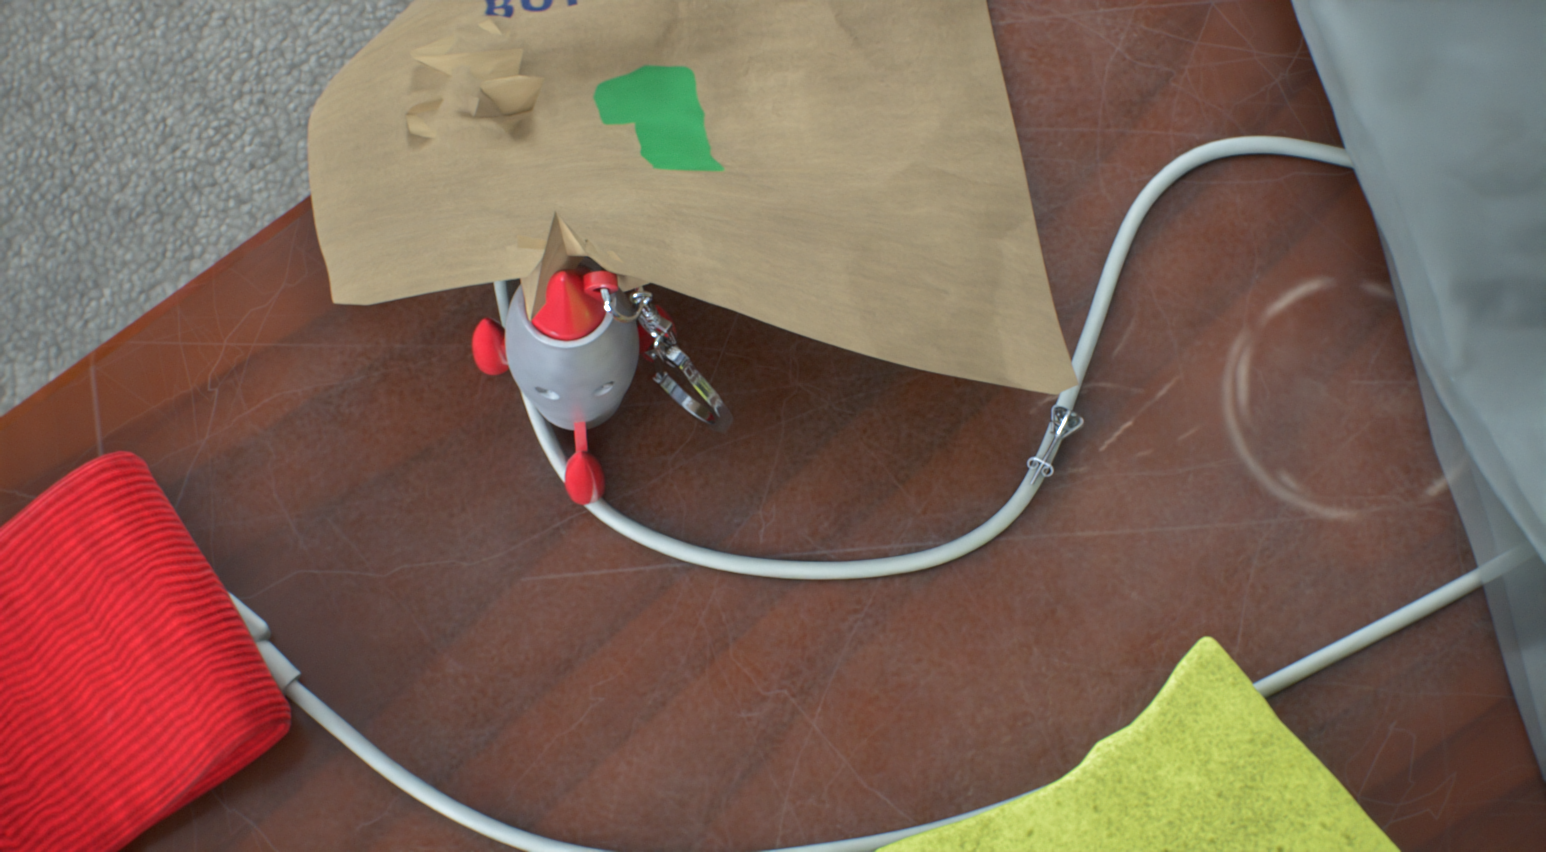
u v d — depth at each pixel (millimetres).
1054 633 609
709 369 622
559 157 619
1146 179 635
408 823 596
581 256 557
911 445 618
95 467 598
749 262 577
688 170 614
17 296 1254
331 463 615
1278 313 628
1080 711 604
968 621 609
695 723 602
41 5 1289
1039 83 640
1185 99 640
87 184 1267
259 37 1287
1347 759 603
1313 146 634
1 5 1288
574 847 592
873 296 584
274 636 605
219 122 1276
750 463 617
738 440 618
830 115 633
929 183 619
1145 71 641
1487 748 604
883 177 620
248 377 619
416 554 610
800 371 622
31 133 1273
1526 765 603
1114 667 607
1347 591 612
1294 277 630
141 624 586
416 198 608
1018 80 640
